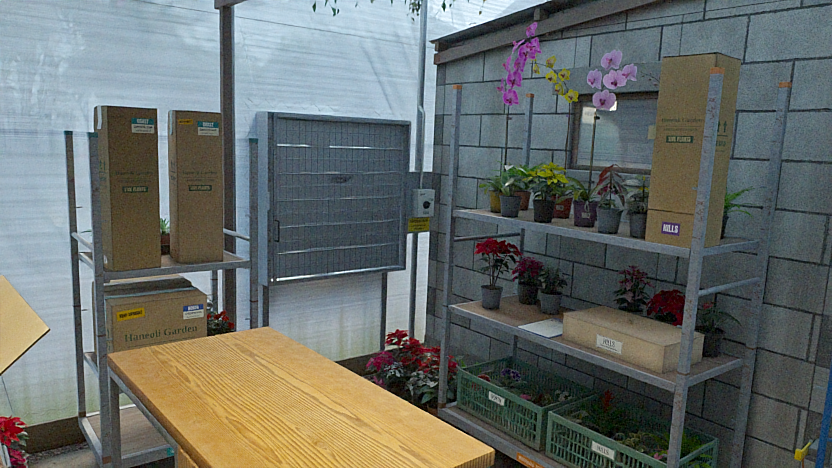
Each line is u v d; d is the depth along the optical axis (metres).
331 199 3.829
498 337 3.929
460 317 4.203
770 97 2.575
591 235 2.518
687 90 2.216
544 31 3.414
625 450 2.552
